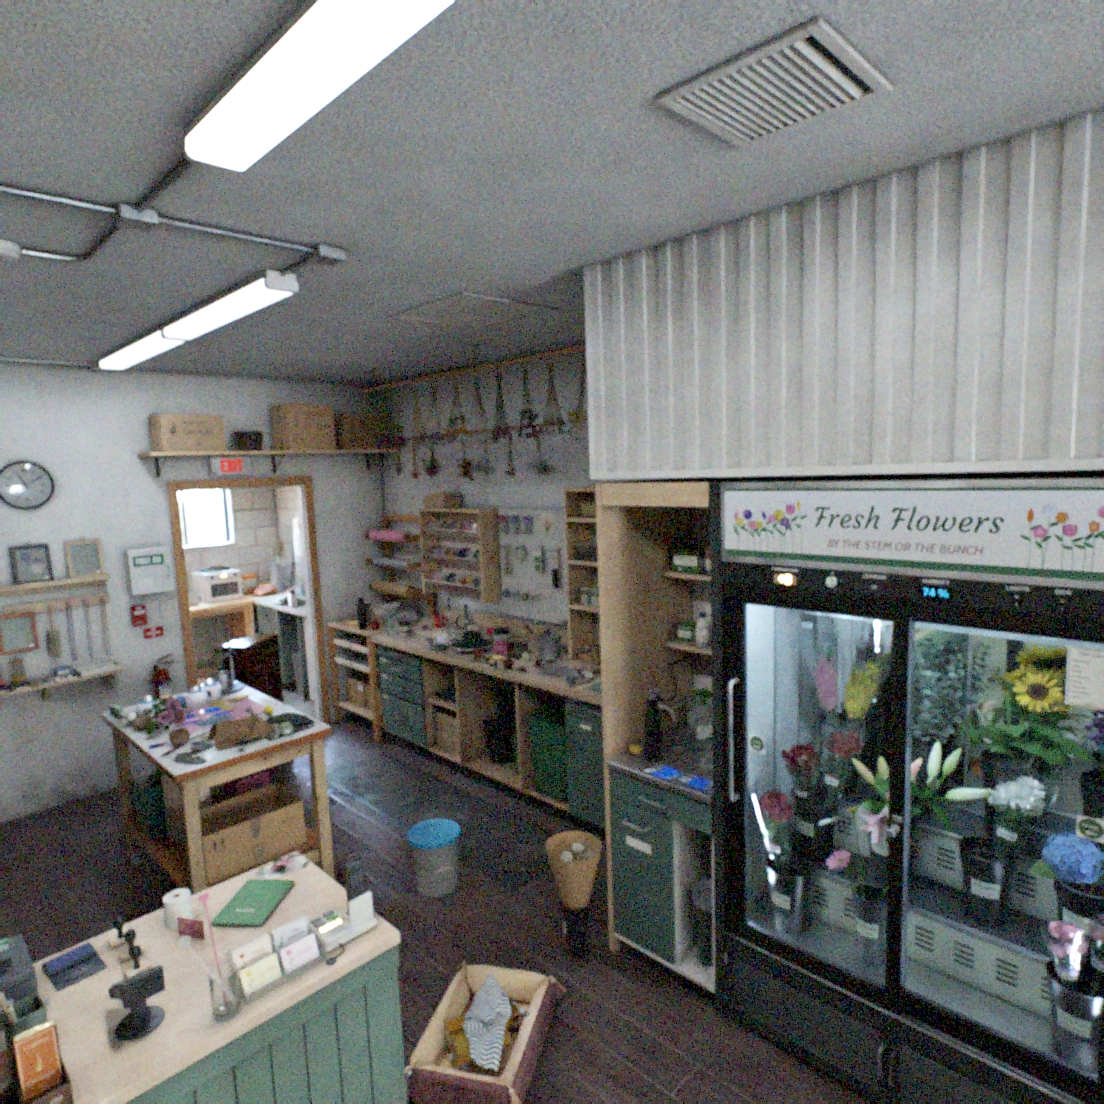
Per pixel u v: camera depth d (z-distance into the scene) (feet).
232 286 9.505
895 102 5.204
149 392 16.517
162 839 12.450
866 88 4.979
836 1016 7.937
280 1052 5.623
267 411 18.499
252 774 13.838
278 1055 5.613
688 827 9.580
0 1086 4.667
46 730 15.476
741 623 8.222
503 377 16.821
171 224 6.939
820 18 4.146
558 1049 8.646
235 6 3.863
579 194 6.741
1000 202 5.975
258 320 11.630
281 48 4.024
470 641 16.055
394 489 20.677
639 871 9.772
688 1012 9.147
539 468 15.208
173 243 7.689
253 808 12.482
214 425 16.690
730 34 4.292
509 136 5.504
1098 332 5.615
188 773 10.275
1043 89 5.098
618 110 5.164
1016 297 5.954
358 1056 6.140
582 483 15.413
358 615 18.774
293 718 12.058
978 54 4.614
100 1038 5.227
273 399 18.592
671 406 8.524
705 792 8.865
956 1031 7.142
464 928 10.992
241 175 6.026
